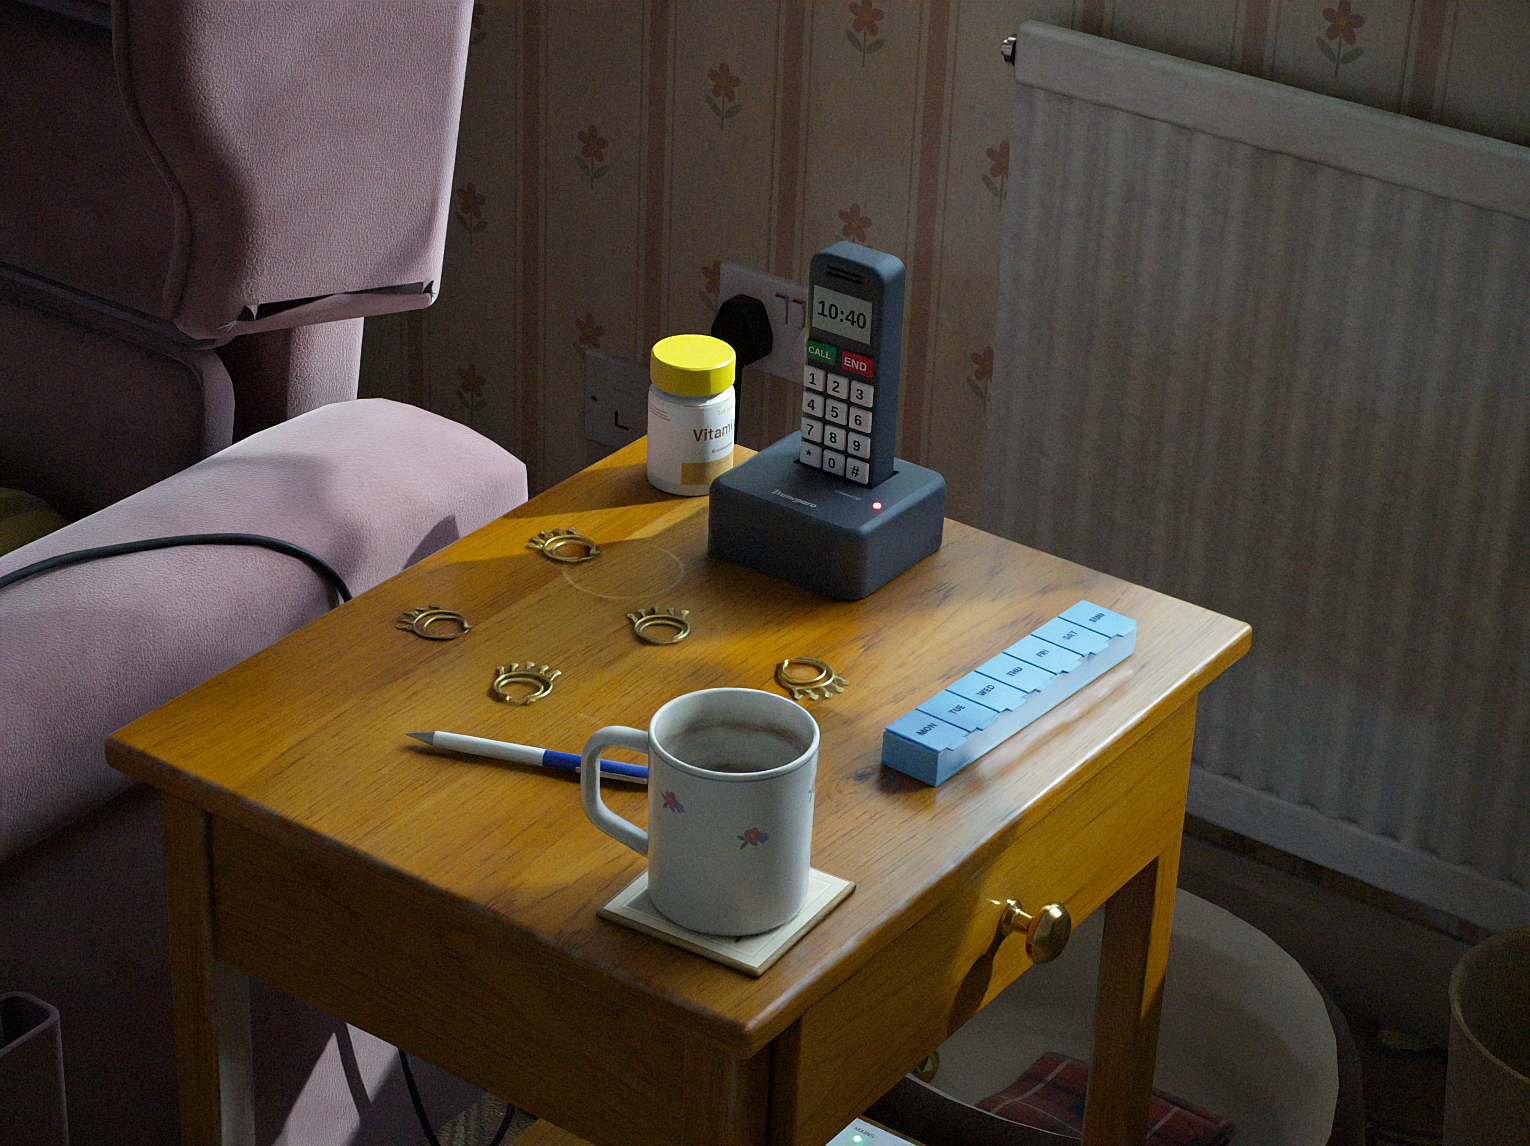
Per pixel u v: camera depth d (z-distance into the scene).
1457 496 2.345
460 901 1.625
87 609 1.831
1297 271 2.361
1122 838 1.850
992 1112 2.413
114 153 2.057
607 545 1.953
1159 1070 2.515
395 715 1.774
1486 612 2.367
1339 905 2.605
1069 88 2.406
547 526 1.971
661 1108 1.632
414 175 2.006
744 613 1.887
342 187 1.968
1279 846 2.551
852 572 1.894
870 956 1.619
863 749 1.761
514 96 2.809
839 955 1.595
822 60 2.605
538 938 1.600
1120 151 2.403
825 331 1.909
